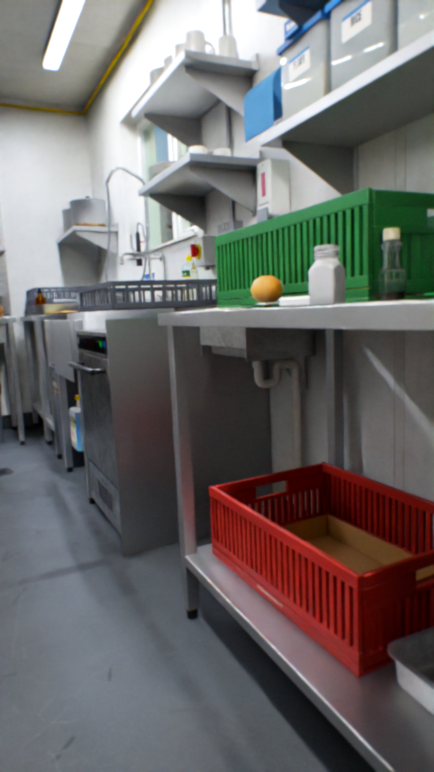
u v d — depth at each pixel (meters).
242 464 2.137
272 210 1.858
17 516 2.409
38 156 4.211
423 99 1.212
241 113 2.038
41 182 4.242
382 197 0.942
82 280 4.464
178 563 1.887
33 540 2.141
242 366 2.087
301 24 1.446
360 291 0.969
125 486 1.935
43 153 4.224
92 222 3.798
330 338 1.650
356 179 1.567
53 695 1.258
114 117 3.647
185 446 1.464
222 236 1.417
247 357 1.618
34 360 4.371
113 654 1.399
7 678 1.325
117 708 1.207
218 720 1.157
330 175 1.540
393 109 1.267
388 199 0.949
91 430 2.303
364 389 1.642
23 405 4.373
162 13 2.730
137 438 1.934
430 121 1.320
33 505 2.541
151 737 1.120
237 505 1.335
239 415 2.105
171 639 1.451
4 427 4.326
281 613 1.198
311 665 1.021
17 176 4.162
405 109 1.270
